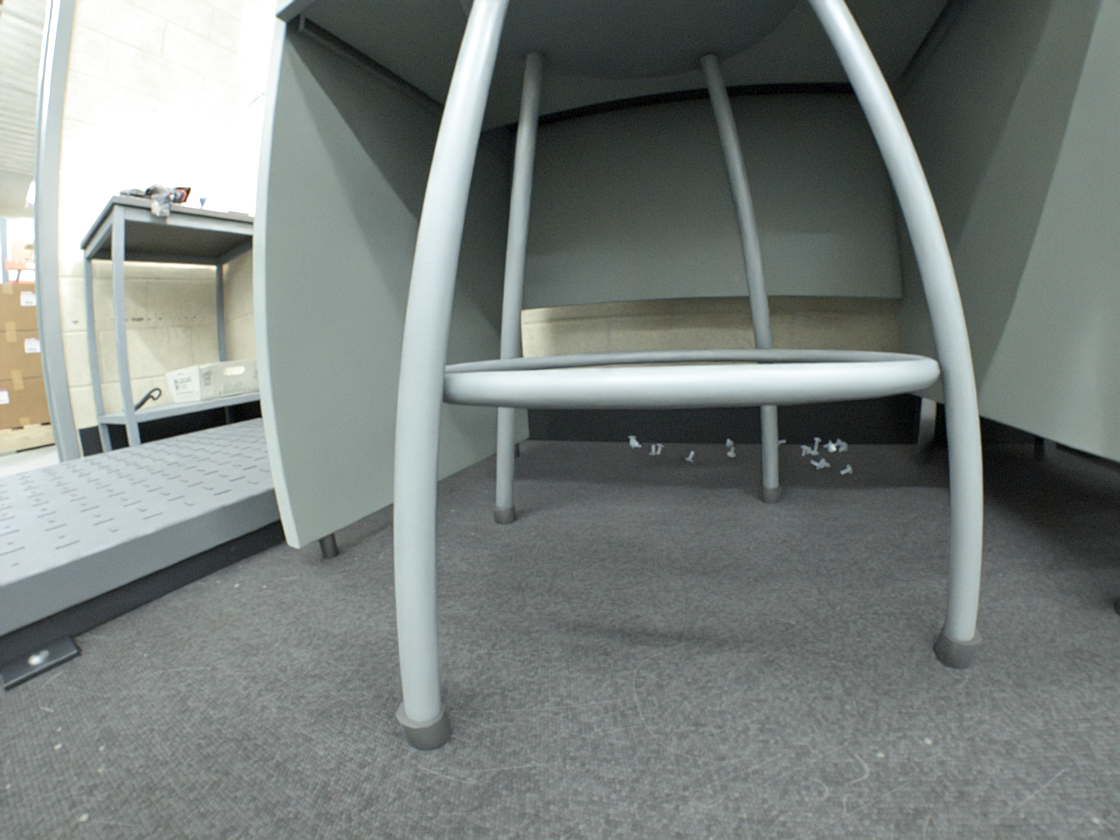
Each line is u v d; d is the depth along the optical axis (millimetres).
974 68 282
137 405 973
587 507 606
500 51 447
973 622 198
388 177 512
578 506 612
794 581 359
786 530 469
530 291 867
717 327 889
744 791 161
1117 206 166
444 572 429
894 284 626
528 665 284
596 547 479
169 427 1323
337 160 423
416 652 199
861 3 304
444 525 558
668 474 733
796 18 353
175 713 186
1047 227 243
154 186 837
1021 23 201
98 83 839
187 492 436
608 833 147
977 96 293
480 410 770
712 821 147
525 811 162
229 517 404
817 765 165
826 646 261
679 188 731
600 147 763
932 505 462
